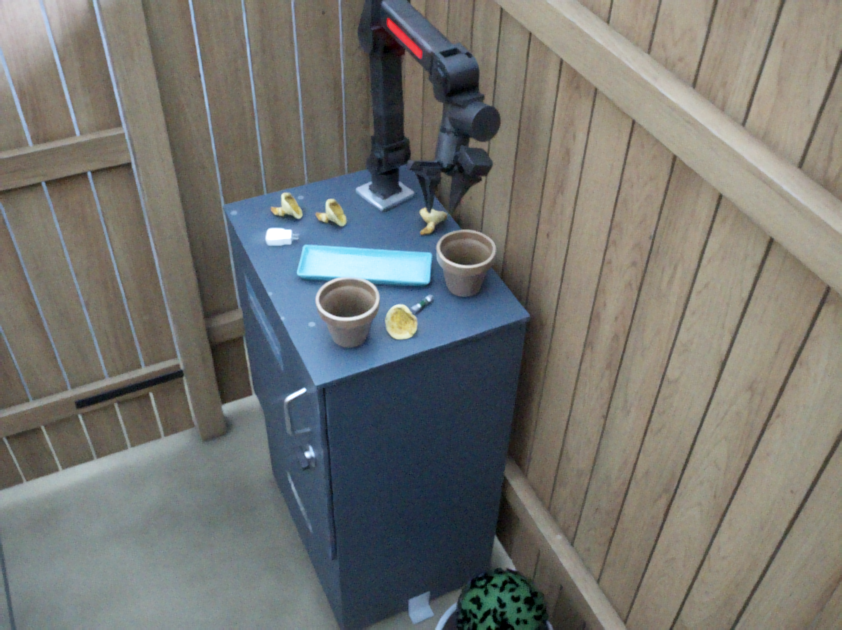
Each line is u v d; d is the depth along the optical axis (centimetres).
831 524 121.8
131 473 264.9
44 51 180.1
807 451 122.0
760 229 118.0
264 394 221.8
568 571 197.9
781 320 119.3
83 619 231.9
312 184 201.5
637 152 137.8
